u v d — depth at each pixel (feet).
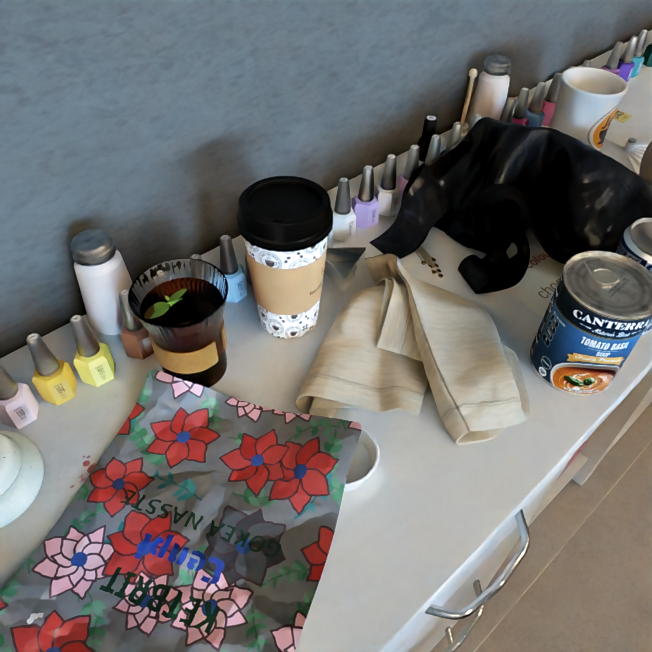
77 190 1.838
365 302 2.019
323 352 1.918
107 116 1.766
